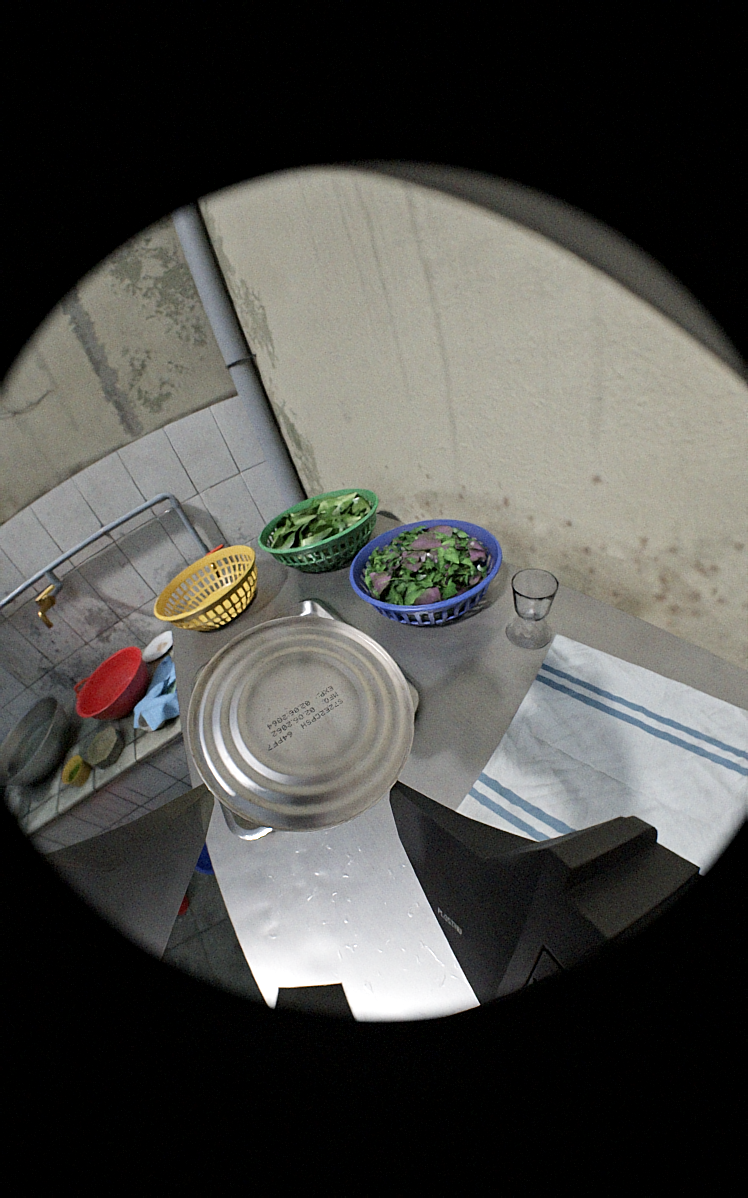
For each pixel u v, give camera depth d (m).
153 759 0.795
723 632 0.261
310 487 1.169
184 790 0.914
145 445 0.927
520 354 0.303
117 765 0.733
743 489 0.188
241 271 0.623
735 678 0.234
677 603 0.303
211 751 0.078
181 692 0.458
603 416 0.272
